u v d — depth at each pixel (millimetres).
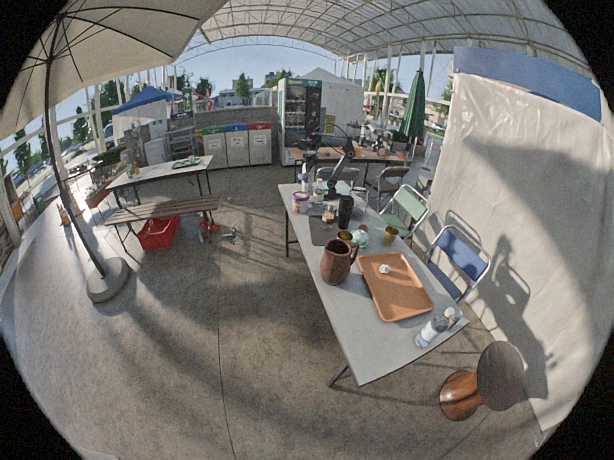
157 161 3371
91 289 1125
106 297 1157
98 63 891
